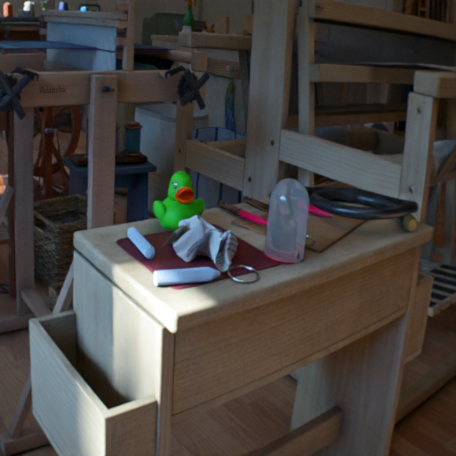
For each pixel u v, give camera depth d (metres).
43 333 0.804
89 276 0.822
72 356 0.881
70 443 0.737
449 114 2.182
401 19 1.829
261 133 1.716
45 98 1.201
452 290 1.704
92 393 0.681
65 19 1.531
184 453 1.334
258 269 0.770
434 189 2.309
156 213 0.882
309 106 1.609
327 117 1.813
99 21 1.362
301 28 1.612
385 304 0.959
